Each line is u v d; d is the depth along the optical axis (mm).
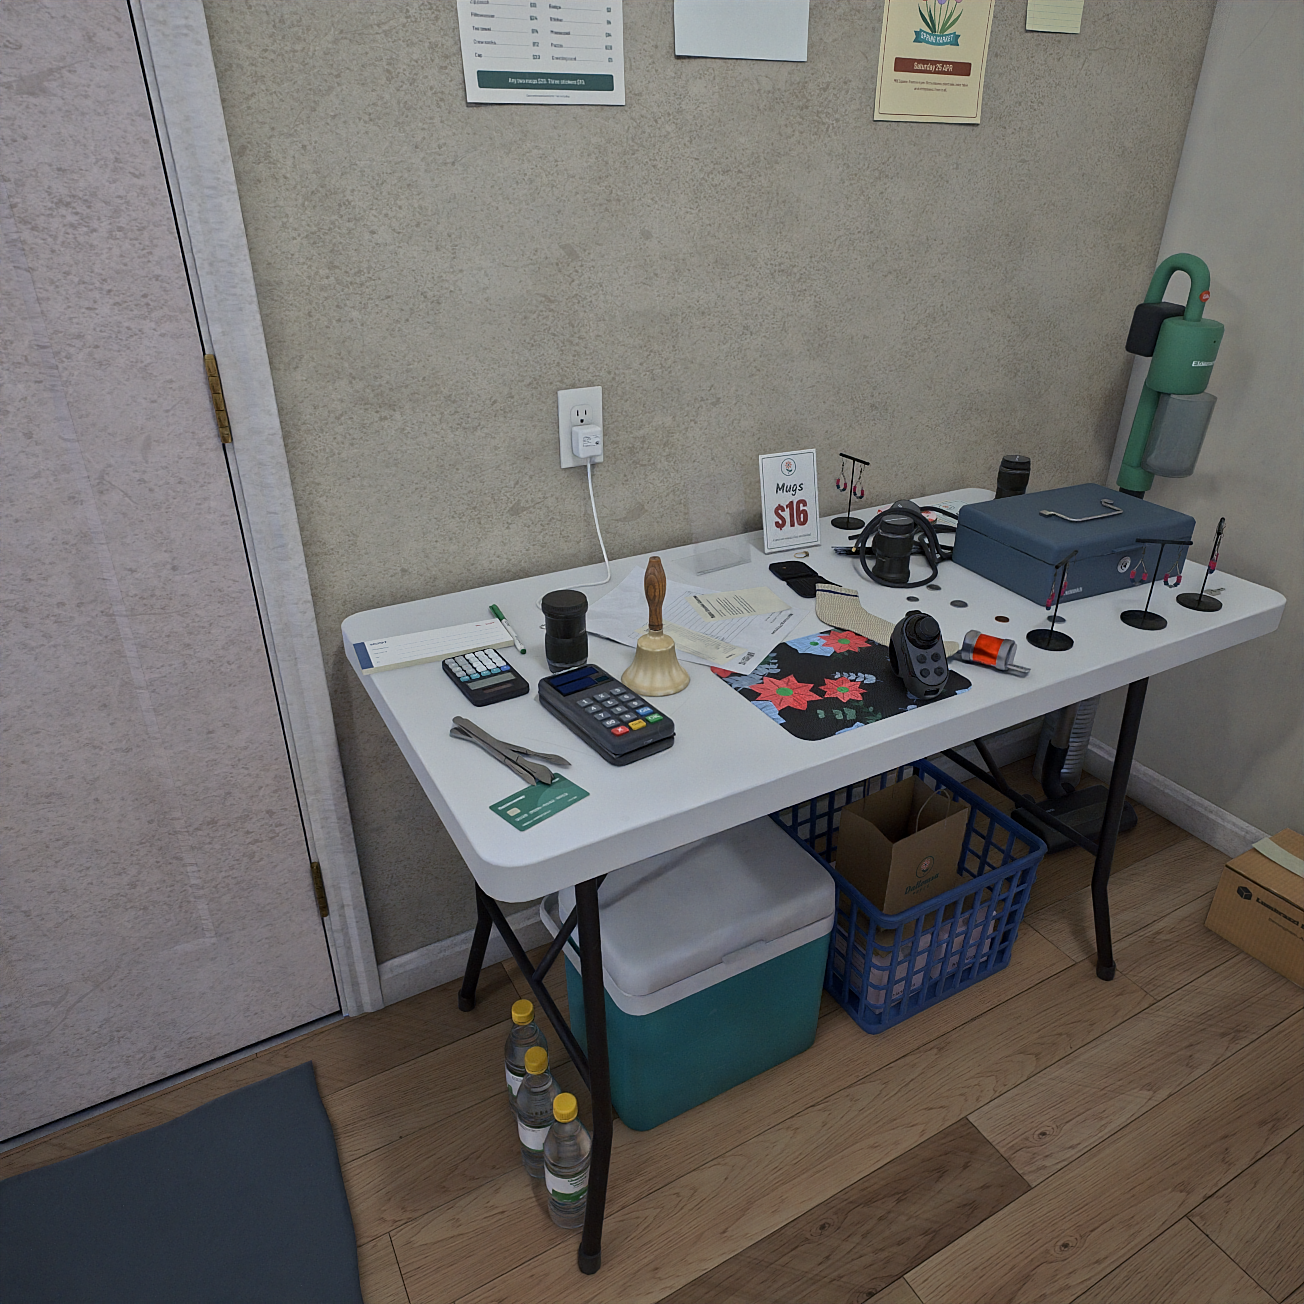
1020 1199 1335
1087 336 1852
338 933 1532
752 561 1486
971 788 2205
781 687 1126
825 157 1418
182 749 1297
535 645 1227
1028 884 1612
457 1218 1309
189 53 992
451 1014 1620
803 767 981
